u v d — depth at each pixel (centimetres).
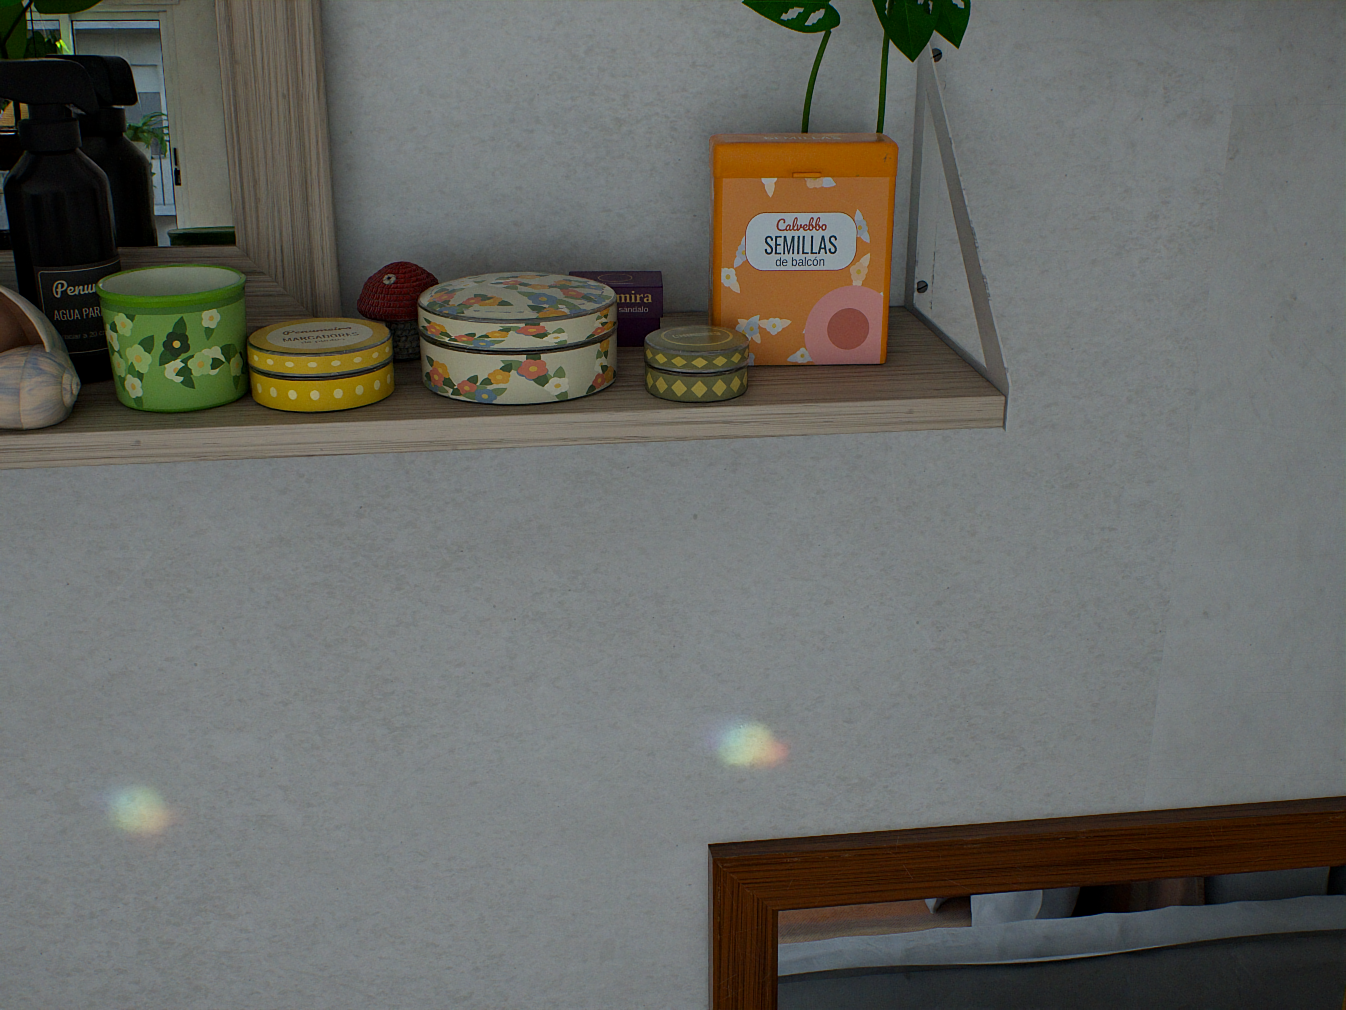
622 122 96.9
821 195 86.4
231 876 112.3
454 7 93.2
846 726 114.7
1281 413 110.3
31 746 106.6
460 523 105.0
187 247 92.2
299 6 87.9
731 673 111.8
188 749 108.2
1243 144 102.9
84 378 86.1
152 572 103.3
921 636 112.9
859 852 115.9
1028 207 102.4
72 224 83.3
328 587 105.3
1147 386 108.2
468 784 112.2
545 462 104.2
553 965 118.8
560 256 99.4
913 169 100.0
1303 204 104.9
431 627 107.4
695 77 96.5
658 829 115.7
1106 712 117.3
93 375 86.3
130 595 103.6
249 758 109.1
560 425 81.9
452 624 107.5
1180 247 104.8
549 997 119.8
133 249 91.6
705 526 107.5
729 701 112.6
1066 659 115.2
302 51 88.6
